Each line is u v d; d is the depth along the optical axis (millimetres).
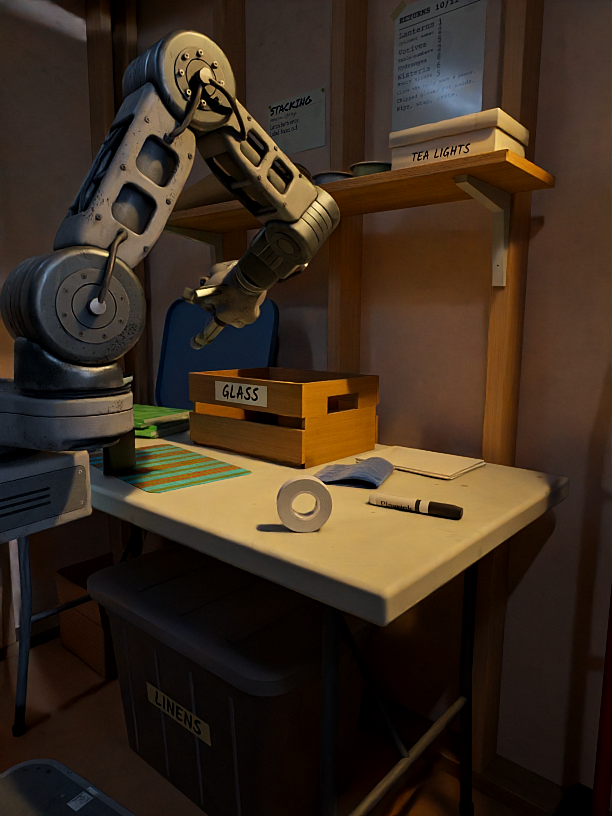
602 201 1055
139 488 936
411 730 1385
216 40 1532
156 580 1308
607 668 871
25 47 1675
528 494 924
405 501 833
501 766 1275
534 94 1090
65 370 532
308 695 1072
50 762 998
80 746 1378
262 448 1123
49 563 1893
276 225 721
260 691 952
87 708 1514
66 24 1757
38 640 1801
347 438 1162
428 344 1317
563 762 1216
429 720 1421
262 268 848
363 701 1490
